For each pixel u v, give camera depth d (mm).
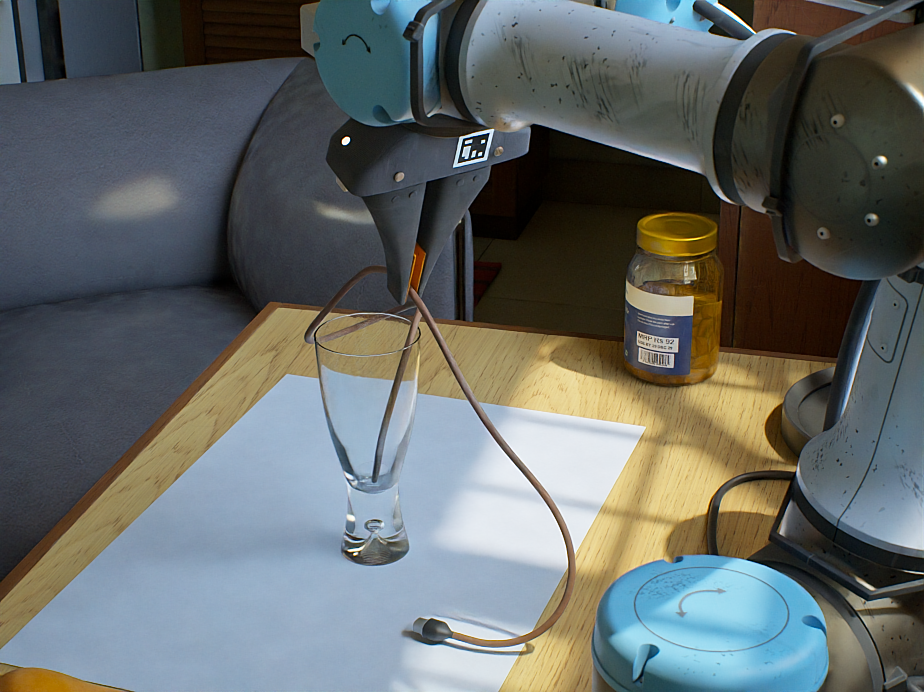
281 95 2290
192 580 1097
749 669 623
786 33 592
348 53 680
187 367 1994
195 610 1065
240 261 2184
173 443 1272
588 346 1424
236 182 2245
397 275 969
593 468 1228
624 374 1373
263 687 991
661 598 666
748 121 572
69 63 2620
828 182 548
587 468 1229
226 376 1377
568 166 3945
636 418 1302
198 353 2029
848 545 700
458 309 1858
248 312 2202
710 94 585
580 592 1081
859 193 542
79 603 1074
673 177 3889
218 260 2293
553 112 645
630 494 1195
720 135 582
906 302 660
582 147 3929
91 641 1035
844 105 540
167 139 2251
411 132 878
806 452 733
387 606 1067
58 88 2266
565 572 1103
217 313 2165
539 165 3856
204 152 2267
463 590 1083
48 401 1929
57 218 2194
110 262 2228
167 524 1162
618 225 3835
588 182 3948
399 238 940
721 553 1122
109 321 2105
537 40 642
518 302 3437
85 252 2212
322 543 1137
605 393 1342
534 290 3493
